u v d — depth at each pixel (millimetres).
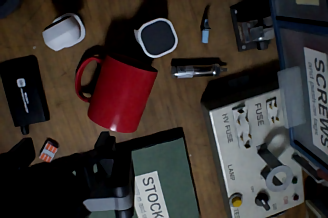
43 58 494
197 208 610
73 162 218
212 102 537
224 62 547
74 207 184
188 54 532
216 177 617
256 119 529
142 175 567
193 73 523
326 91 231
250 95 522
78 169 232
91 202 196
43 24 478
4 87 483
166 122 563
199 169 605
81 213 197
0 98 501
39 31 480
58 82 510
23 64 483
